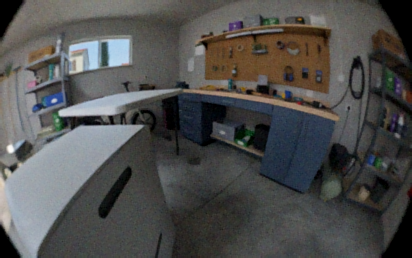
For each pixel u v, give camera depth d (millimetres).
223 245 653
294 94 1279
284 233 645
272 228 721
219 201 1061
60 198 93
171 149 1966
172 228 676
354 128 748
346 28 410
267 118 1702
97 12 985
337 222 492
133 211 285
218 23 1747
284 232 654
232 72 1825
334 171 783
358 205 474
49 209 65
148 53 2270
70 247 57
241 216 886
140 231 294
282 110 973
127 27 1720
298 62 1116
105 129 372
